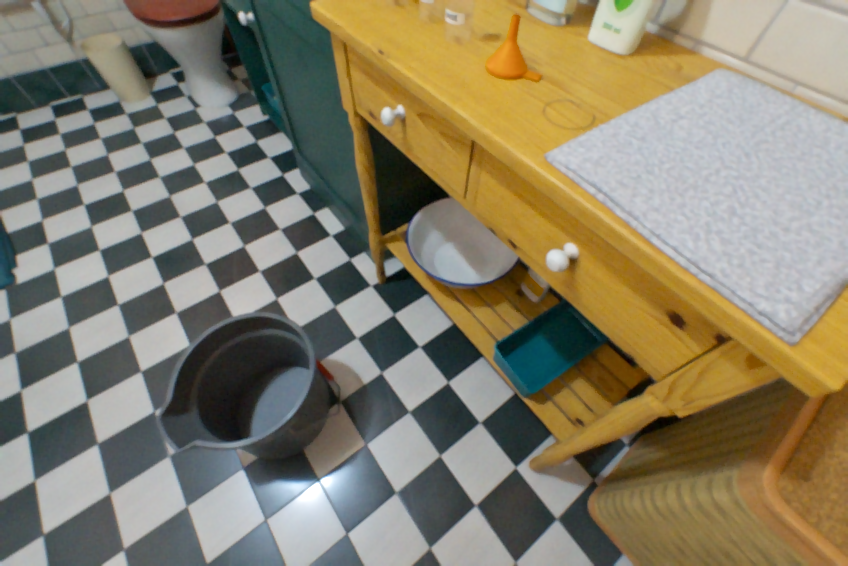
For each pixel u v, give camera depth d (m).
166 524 0.909
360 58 0.633
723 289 0.306
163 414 0.775
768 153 0.404
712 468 0.575
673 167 0.386
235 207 1.517
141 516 0.917
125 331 1.195
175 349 1.165
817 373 0.273
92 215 1.473
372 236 1.102
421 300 1.289
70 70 1.859
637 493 0.739
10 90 1.780
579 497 0.963
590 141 0.409
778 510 0.439
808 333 0.290
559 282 0.501
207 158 1.686
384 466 0.993
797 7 0.459
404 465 0.996
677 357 0.402
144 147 1.723
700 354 0.378
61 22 1.733
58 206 1.496
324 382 1.053
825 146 0.413
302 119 1.226
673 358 0.407
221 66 1.828
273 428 0.753
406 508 0.943
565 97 0.475
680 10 0.553
